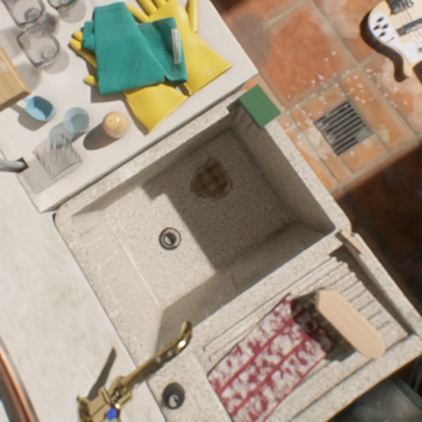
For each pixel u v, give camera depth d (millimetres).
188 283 1258
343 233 969
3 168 921
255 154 1278
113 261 1111
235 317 959
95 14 994
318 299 936
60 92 983
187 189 1296
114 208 1290
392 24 1903
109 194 1065
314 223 1123
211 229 1279
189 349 951
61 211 994
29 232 842
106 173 997
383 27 1900
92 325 859
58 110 977
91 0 1013
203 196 1292
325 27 1940
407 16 1908
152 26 981
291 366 959
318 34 1936
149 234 1278
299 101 1894
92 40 969
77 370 705
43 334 670
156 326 1123
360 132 1934
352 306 985
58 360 669
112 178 1004
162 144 1014
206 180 1299
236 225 1280
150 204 1291
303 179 1000
